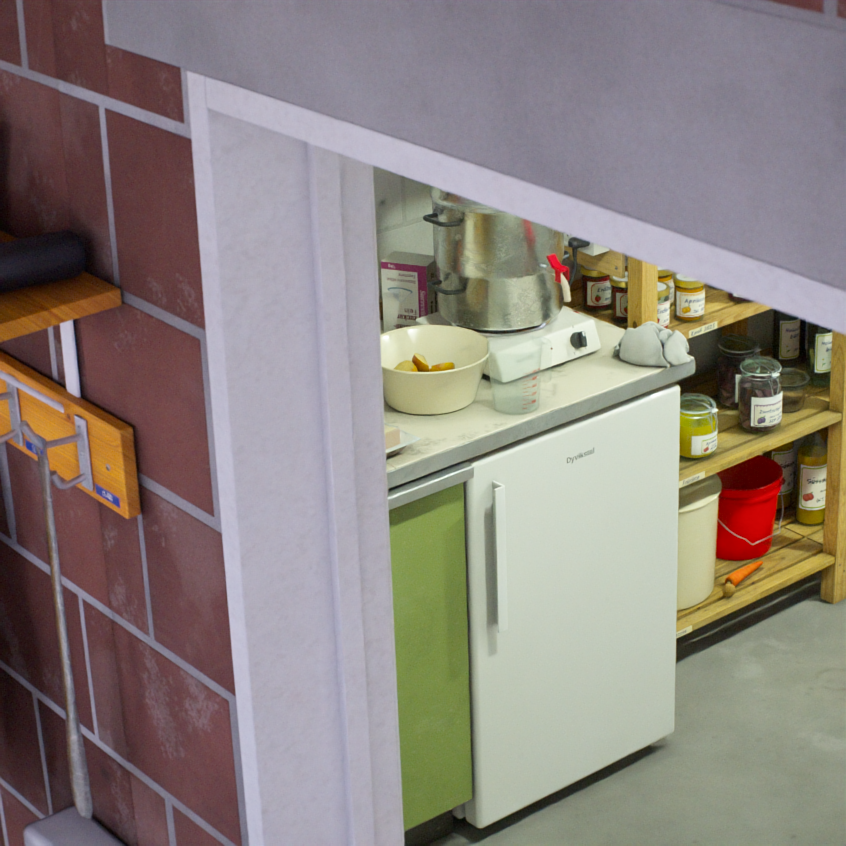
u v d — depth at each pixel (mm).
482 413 4119
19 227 2344
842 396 5035
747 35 1418
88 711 2556
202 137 1991
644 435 4327
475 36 1641
